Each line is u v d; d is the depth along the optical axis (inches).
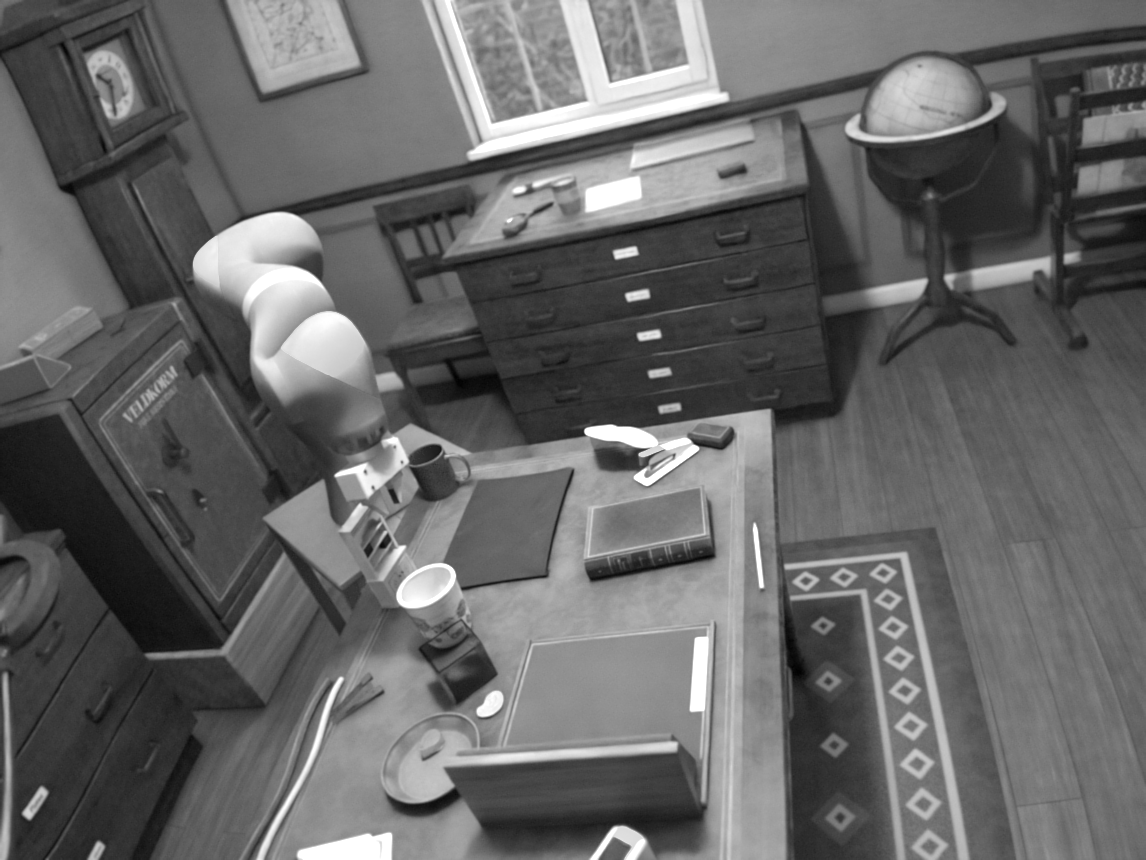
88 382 80.37
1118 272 132.28
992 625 83.31
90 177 104.14
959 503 98.46
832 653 84.93
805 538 99.66
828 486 106.45
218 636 93.23
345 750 50.75
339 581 72.02
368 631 59.25
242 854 45.66
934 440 109.05
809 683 82.65
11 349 93.78
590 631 54.01
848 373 126.99
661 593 55.25
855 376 125.85
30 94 95.45
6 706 33.94
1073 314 125.52
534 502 65.99
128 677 83.85
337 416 48.93
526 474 70.80
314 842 45.57
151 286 112.83
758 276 105.28
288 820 47.18
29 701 69.97
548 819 43.05
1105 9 113.10
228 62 128.46
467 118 132.21
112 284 112.85
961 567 90.41
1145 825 62.63
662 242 103.87
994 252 135.25
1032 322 126.41
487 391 150.69
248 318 53.00
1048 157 117.83
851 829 69.66
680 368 113.89
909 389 119.75
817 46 120.47
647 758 39.30
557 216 109.91
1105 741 70.12
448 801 46.05
